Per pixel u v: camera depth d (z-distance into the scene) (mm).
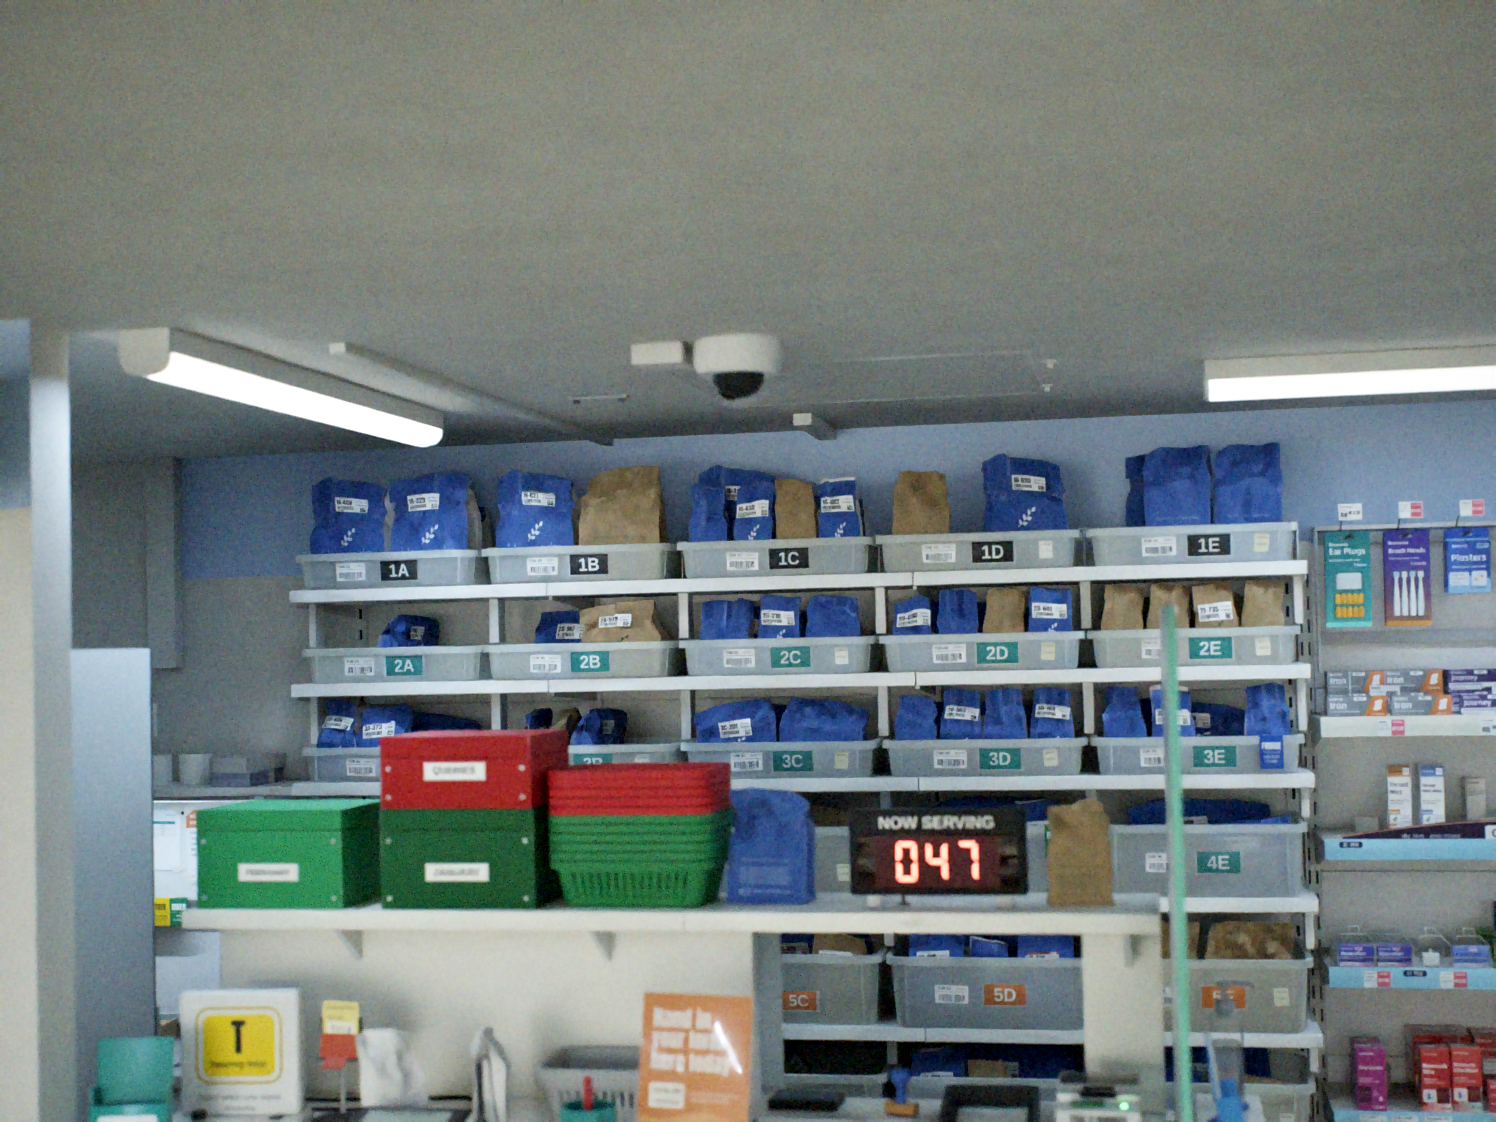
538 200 2112
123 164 1913
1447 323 3140
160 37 1520
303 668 4766
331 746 4359
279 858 3153
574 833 3071
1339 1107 4010
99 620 4876
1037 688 4075
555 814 3079
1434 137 1930
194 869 4804
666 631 4269
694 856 3028
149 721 3349
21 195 2032
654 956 3140
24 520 2774
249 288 2586
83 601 4886
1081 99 1761
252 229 2223
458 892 3092
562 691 4222
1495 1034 4090
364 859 3218
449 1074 3201
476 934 3199
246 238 2271
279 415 4002
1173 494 4007
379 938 3232
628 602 4230
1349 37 1594
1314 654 4278
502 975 3189
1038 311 2925
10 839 2764
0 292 2573
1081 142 1917
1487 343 3378
